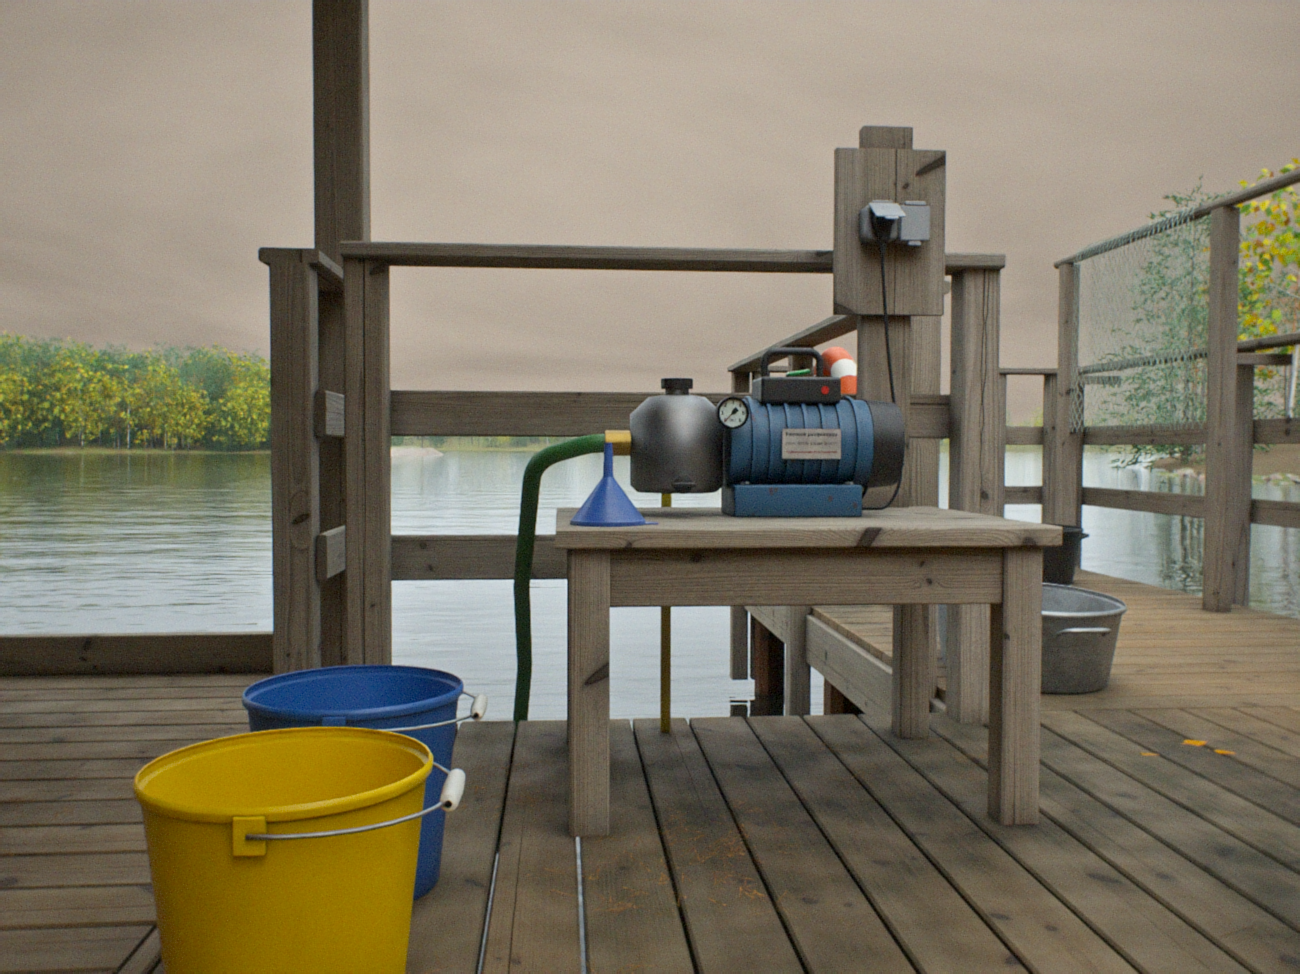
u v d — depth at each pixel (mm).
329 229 2691
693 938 1280
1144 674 2801
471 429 2256
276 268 2199
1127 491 4992
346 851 980
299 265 2203
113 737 2155
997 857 1533
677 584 1618
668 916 1337
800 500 1843
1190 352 4319
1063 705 2446
